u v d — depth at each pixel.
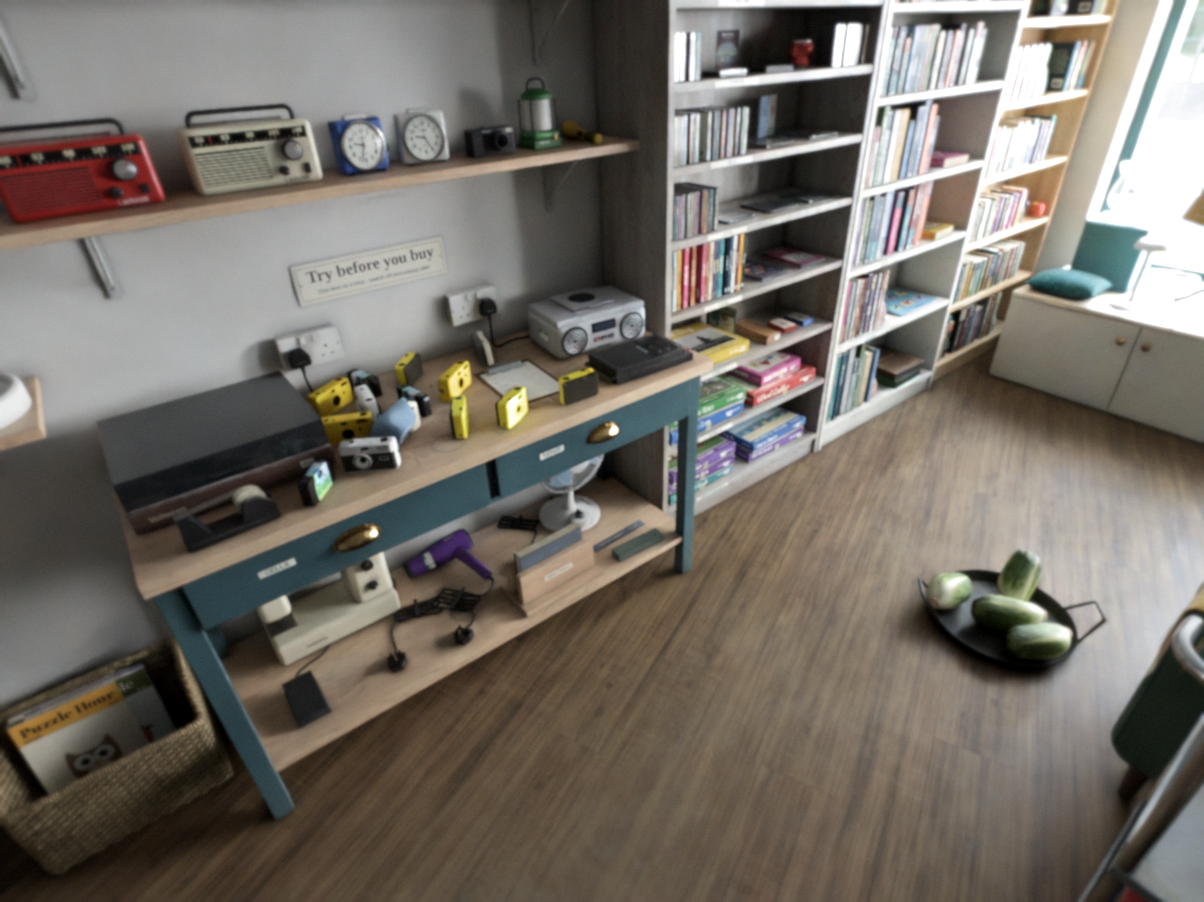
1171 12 2.967
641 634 2.054
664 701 1.846
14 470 1.418
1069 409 3.131
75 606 1.602
